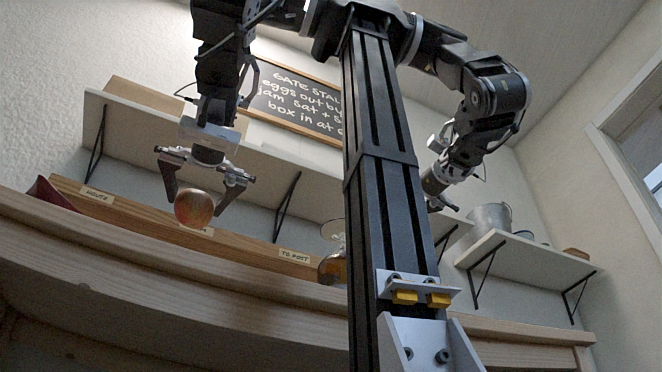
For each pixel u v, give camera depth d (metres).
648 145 2.825
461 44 0.651
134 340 0.692
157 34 1.570
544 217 2.144
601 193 1.821
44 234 0.434
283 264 0.987
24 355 0.645
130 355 0.733
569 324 1.627
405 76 2.174
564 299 1.724
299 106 1.686
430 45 0.688
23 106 1.017
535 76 2.164
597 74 2.031
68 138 1.045
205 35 0.483
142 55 1.440
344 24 0.637
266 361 0.746
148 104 1.034
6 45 1.112
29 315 0.649
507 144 2.544
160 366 0.752
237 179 0.654
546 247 1.471
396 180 0.383
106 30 1.429
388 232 0.343
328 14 0.602
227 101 0.575
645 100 1.787
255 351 0.704
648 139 2.777
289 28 0.655
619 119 1.885
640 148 2.850
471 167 0.731
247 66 0.575
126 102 0.963
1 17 1.173
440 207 0.838
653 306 1.366
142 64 1.408
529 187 2.322
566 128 2.170
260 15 0.462
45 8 1.329
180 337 0.665
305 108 1.697
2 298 0.594
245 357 0.731
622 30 1.905
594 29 1.923
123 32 1.473
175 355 0.741
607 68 1.968
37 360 0.655
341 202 1.250
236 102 0.581
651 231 1.479
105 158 1.075
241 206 1.220
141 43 1.483
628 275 1.537
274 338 0.513
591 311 1.657
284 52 1.954
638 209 1.576
